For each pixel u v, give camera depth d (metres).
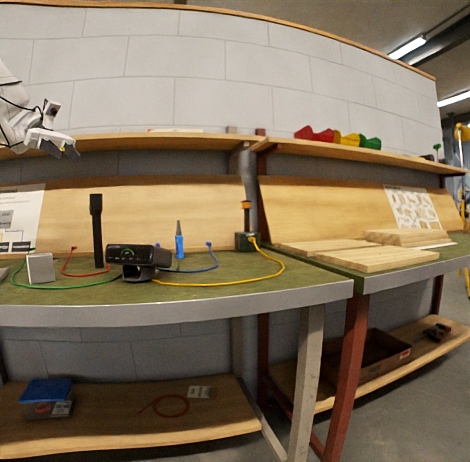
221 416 0.861
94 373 1.007
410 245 0.810
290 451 0.582
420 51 2.624
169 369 1.105
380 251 0.699
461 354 1.362
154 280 0.509
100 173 0.976
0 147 0.669
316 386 0.547
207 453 0.882
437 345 1.170
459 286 2.736
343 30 2.573
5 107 0.454
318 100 1.224
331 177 1.268
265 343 1.180
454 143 4.628
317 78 1.216
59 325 0.345
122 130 0.987
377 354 1.202
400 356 1.050
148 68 0.991
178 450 0.889
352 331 0.571
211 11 1.032
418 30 2.318
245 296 0.427
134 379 1.061
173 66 1.020
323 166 1.251
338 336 1.354
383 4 2.024
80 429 0.698
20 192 0.821
